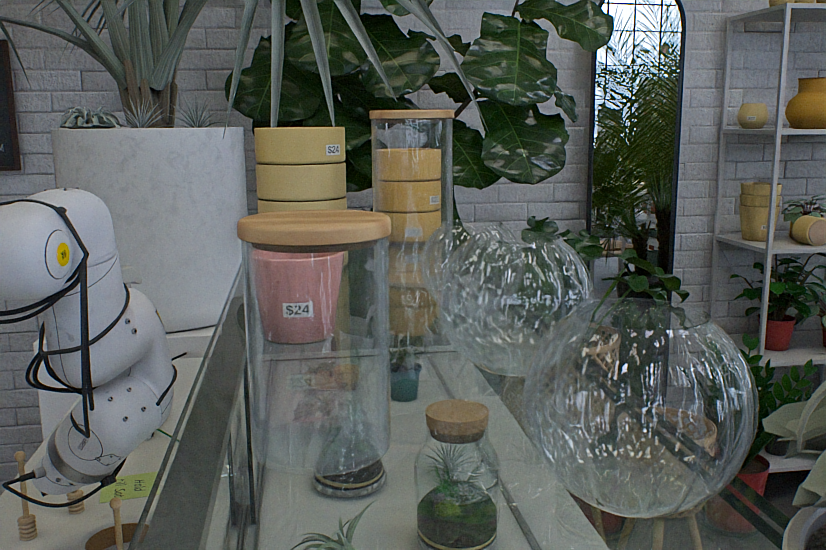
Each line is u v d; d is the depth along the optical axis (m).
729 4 2.886
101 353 0.781
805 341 3.011
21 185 2.650
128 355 0.810
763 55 2.941
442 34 1.601
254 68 2.060
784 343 2.880
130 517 1.005
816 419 0.243
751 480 2.609
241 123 2.716
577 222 2.958
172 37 1.864
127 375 0.875
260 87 2.036
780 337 2.871
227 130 1.910
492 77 1.999
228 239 1.944
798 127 2.720
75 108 1.834
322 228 0.472
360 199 2.824
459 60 2.784
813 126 2.685
